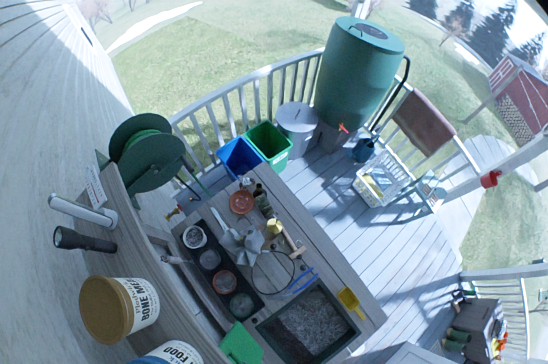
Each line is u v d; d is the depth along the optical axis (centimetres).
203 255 83.7
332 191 187.9
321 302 92.8
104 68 182.7
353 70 95.0
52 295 20.6
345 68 97.1
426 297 161.1
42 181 28.6
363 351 153.1
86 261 35.0
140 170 74.8
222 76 274.1
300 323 90.8
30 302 14.7
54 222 29.1
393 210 182.7
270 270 89.6
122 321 20.6
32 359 9.4
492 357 85.4
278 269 89.6
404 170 166.6
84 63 95.4
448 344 134.3
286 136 159.2
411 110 124.4
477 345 107.9
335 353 79.5
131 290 25.5
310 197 186.9
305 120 147.2
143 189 85.8
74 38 78.3
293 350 87.6
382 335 155.6
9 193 16.5
